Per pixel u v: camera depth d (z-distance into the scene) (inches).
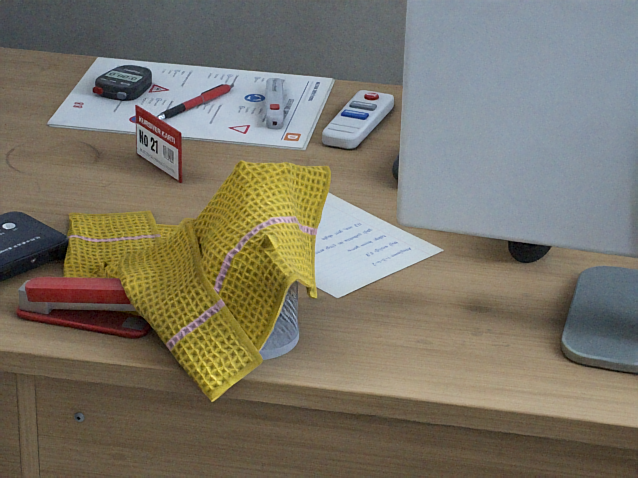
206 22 127.31
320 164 77.86
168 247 65.37
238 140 79.65
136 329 64.52
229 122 81.38
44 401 66.22
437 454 64.08
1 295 66.98
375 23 124.97
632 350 63.61
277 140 79.76
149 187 75.43
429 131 63.25
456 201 64.22
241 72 86.72
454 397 61.43
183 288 62.49
